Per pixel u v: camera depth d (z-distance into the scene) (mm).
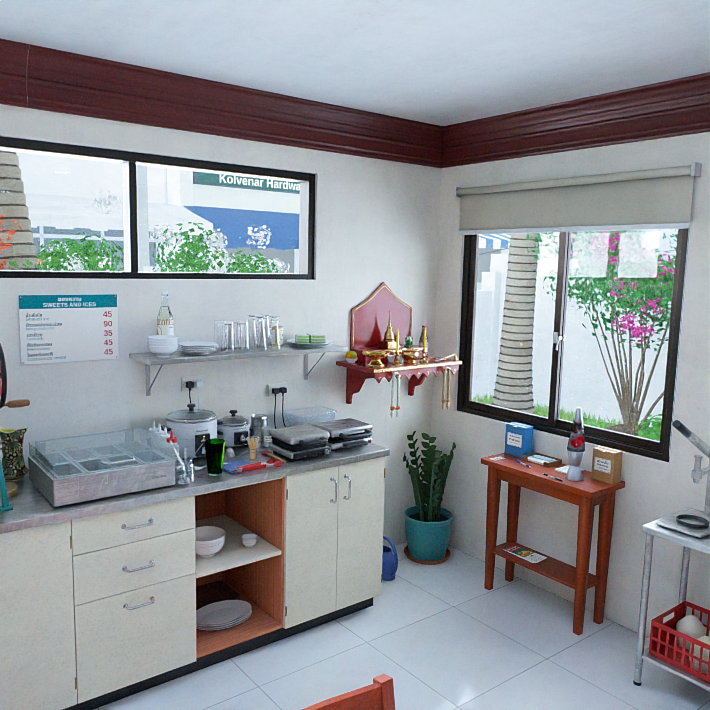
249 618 3284
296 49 2722
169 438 2957
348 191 3879
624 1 2165
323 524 3292
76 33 2587
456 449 4353
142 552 2738
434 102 3550
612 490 3346
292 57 2829
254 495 3358
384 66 2928
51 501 2565
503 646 3286
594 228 3449
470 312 4231
